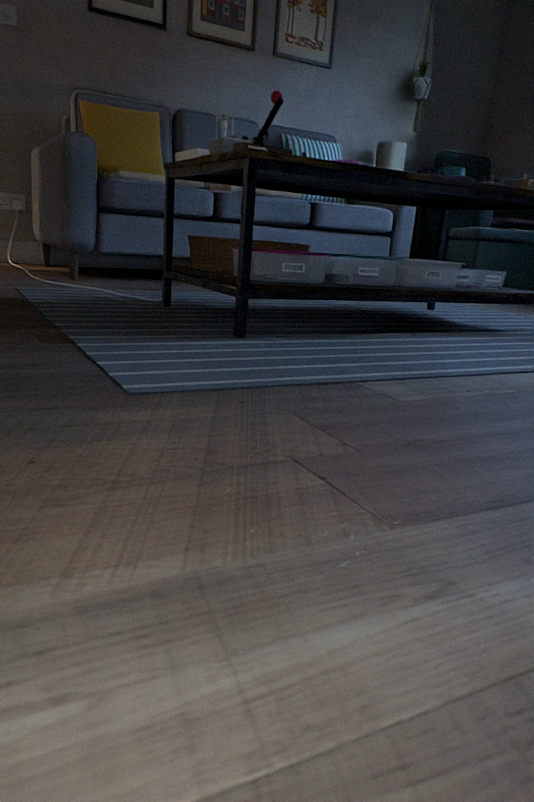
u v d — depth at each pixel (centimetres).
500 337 191.3
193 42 348.0
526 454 82.9
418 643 41.9
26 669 36.7
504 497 67.8
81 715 33.6
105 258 355.4
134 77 338.4
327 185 203.8
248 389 105.8
